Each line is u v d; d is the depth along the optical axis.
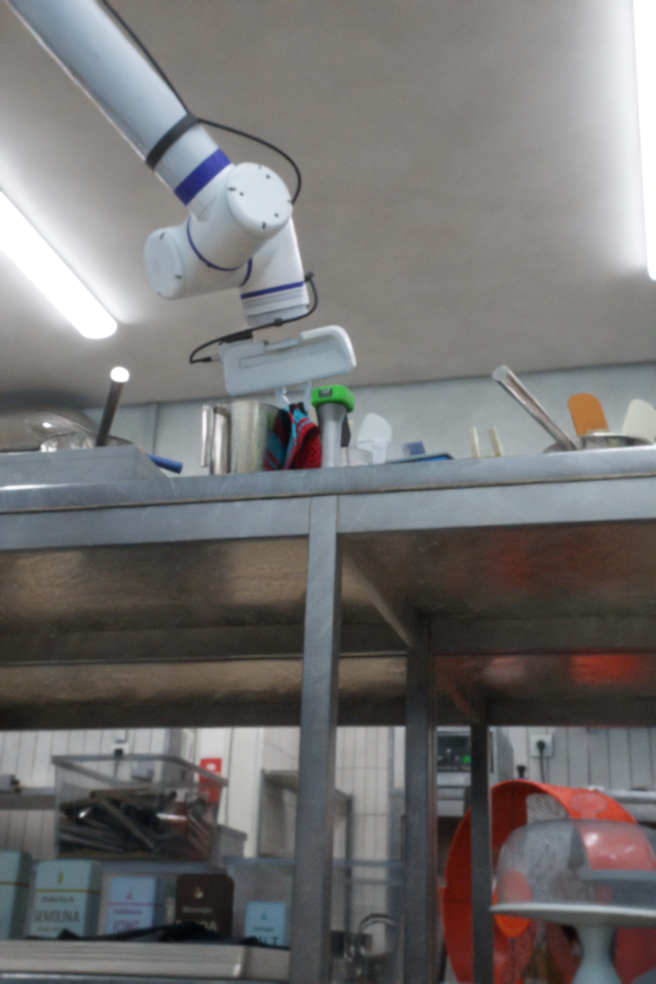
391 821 4.591
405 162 4.336
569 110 4.061
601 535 1.865
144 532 1.817
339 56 3.868
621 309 5.202
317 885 1.578
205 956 1.670
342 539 1.763
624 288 5.049
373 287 5.110
